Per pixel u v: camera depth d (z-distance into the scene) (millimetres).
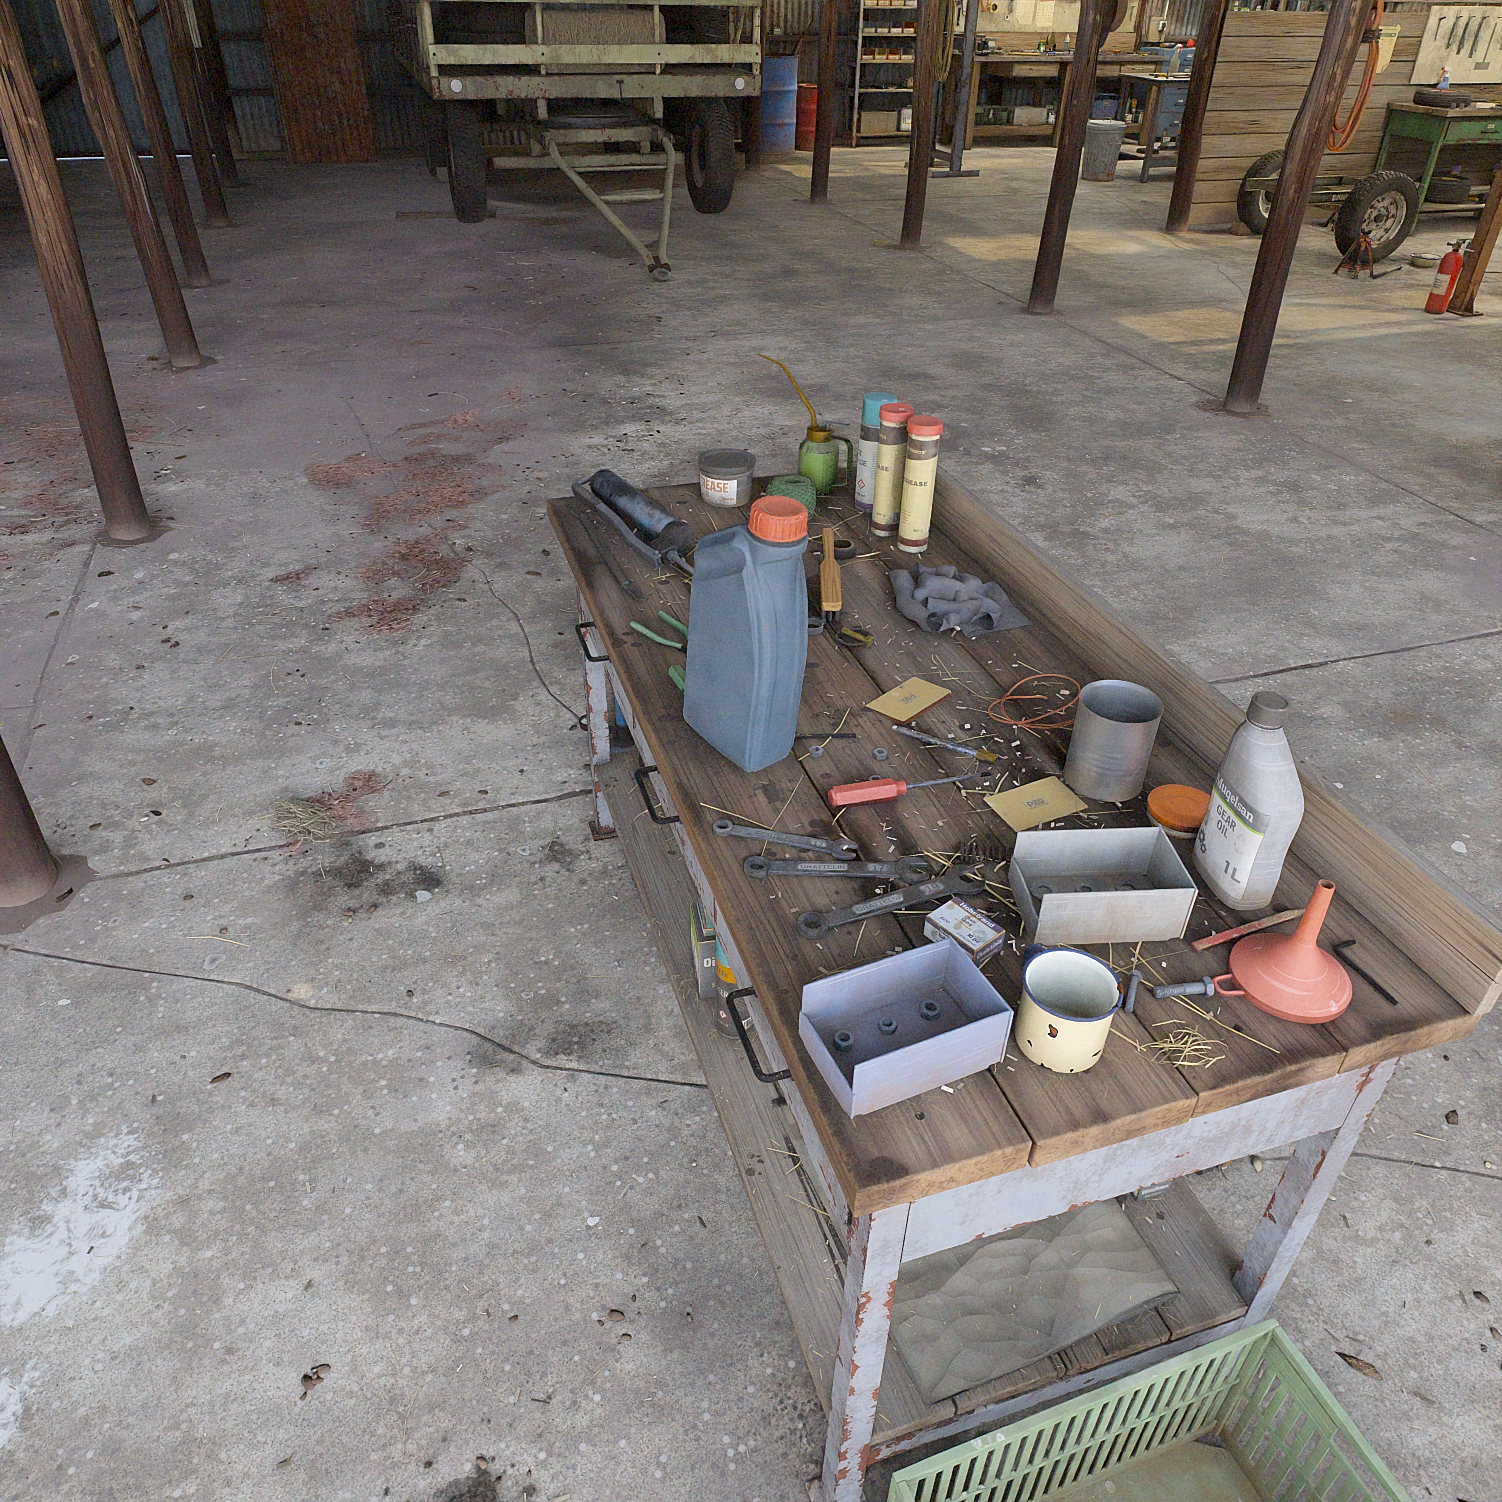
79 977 2229
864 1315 1180
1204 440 4894
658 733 1544
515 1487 1502
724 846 1350
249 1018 2152
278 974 2246
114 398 3666
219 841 2577
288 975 2244
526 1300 1711
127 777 2768
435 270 7247
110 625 3386
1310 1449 1559
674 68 8349
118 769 2795
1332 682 3244
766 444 4754
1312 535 4089
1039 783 1453
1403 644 3436
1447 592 3731
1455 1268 1781
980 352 5942
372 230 8249
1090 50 5892
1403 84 8758
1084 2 5802
